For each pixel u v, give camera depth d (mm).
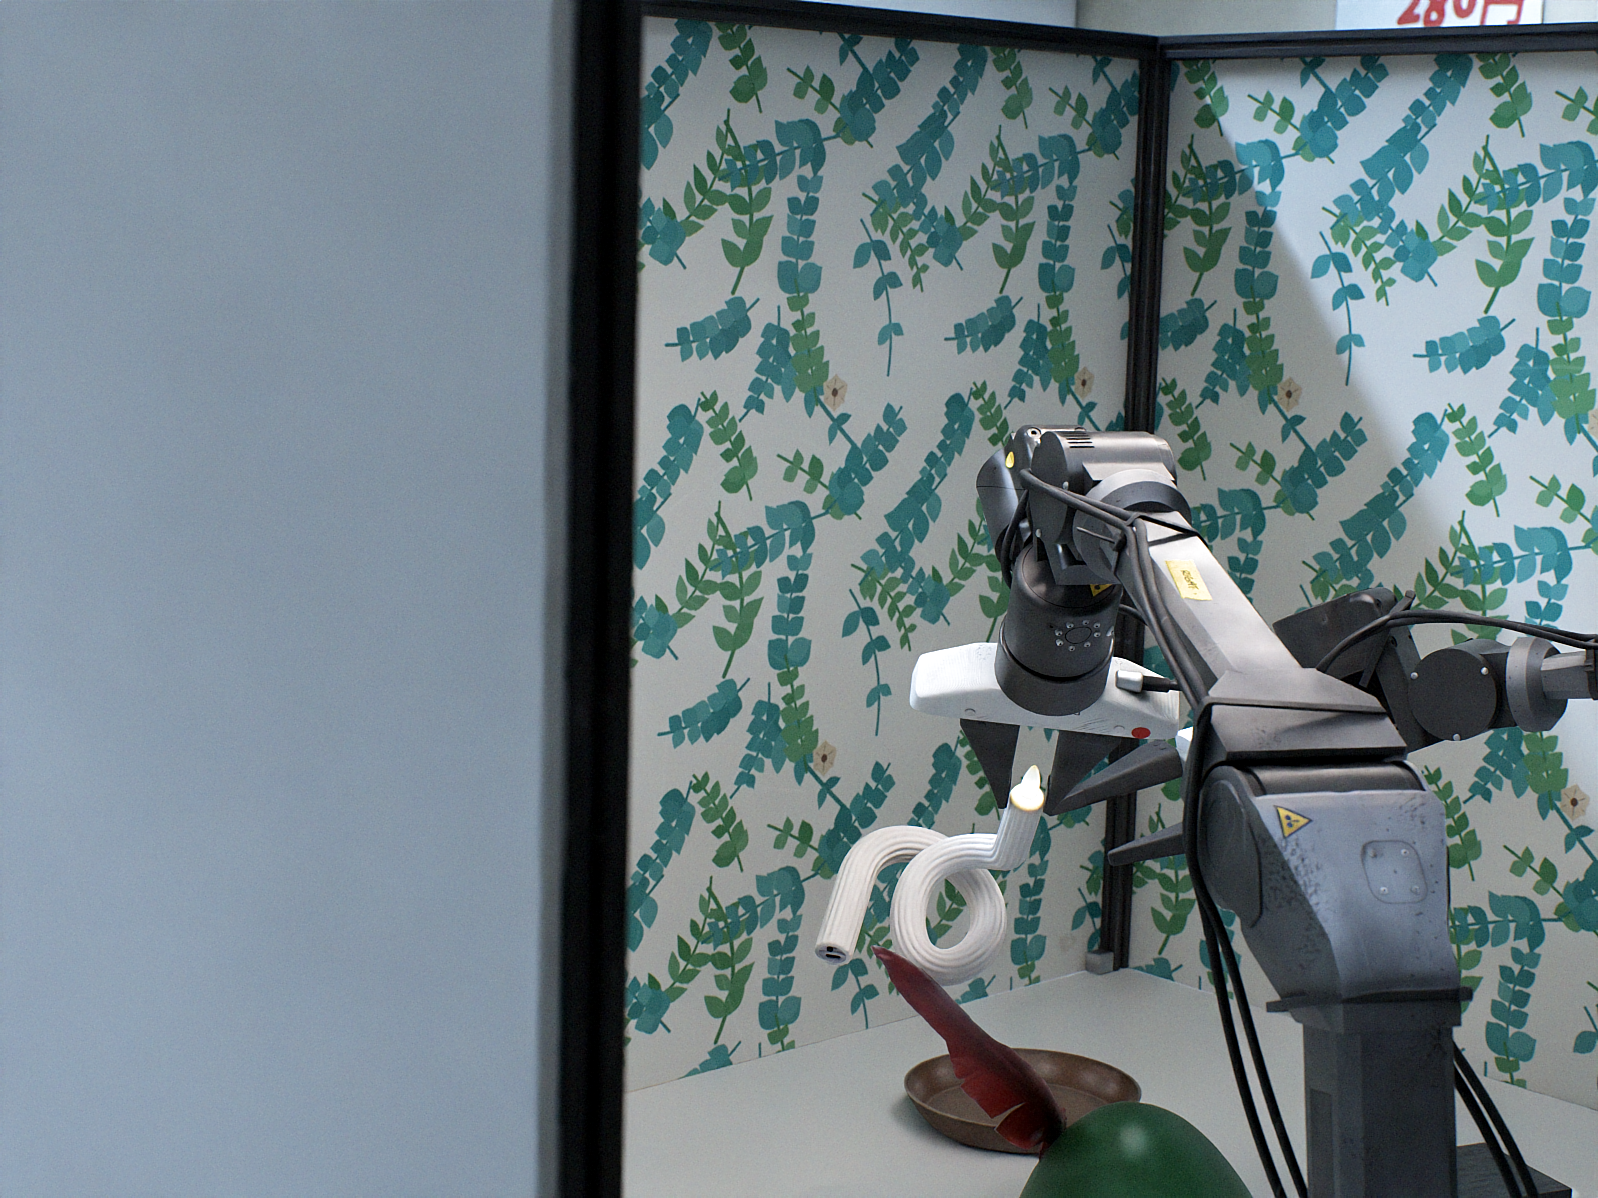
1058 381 2195
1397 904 1001
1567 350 1954
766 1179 1803
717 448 1948
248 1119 691
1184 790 1082
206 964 701
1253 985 2228
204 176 668
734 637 1984
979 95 2086
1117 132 2204
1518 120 1968
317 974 659
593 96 564
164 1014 722
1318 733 1058
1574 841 1984
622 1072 607
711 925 2007
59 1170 780
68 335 731
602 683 591
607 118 573
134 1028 736
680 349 1911
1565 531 1968
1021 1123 1591
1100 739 1404
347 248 621
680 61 1875
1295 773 1038
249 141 650
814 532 2026
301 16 628
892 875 2136
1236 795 1030
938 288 2083
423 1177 630
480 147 578
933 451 2104
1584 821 1976
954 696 1378
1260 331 2165
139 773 721
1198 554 1185
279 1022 675
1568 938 1994
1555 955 2004
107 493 721
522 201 568
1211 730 1055
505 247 574
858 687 2081
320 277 631
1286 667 1098
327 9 619
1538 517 1984
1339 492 2119
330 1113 660
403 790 622
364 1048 645
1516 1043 2037
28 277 746
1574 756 1978
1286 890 1001
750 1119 1920
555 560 574
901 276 2054
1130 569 1187
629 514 586
